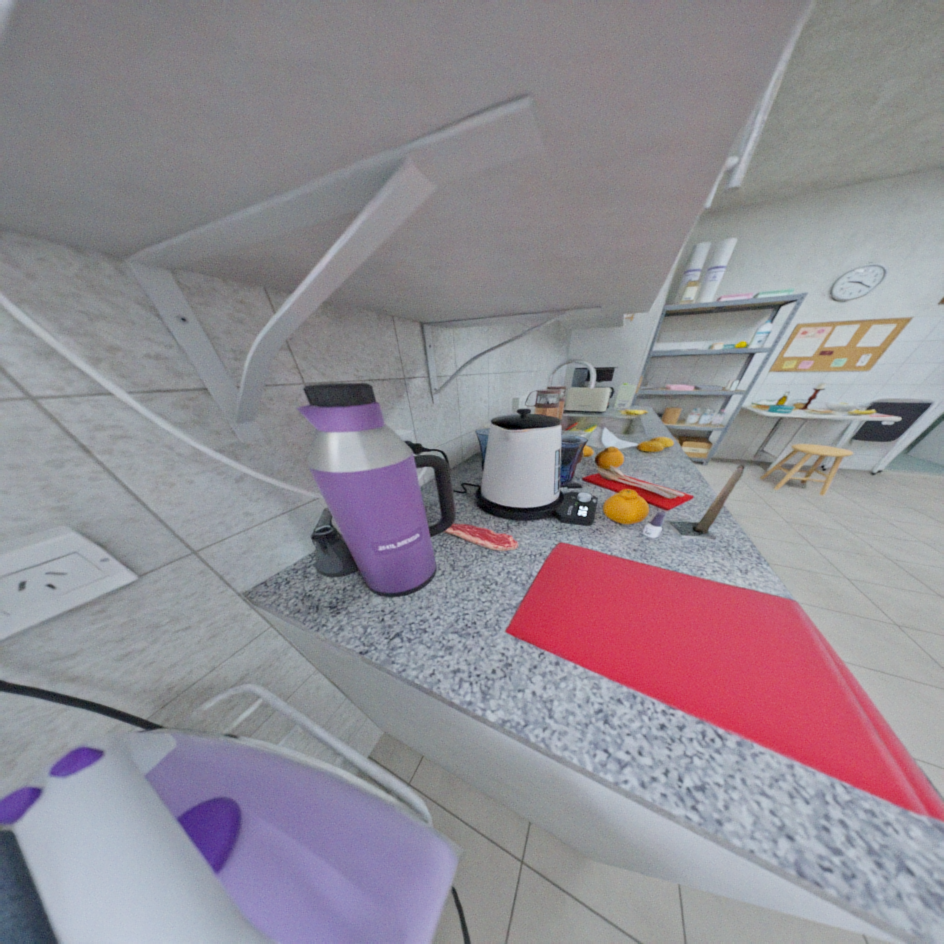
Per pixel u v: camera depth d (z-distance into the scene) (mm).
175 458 252
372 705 493
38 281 174
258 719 400
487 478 488
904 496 2096
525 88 84
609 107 90
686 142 105
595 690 227
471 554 397
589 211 151
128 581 224
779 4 65
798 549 1519
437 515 505
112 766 132
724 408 2756
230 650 339
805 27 955
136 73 78
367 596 326
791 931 497
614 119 95
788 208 1951
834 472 2041
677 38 72
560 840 593
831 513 1877
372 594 329
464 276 253
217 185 125
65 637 220
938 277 1877
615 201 142
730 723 201
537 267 233
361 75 79
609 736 199
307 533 396
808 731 196
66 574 196
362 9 65
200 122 93
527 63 77
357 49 73
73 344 191
